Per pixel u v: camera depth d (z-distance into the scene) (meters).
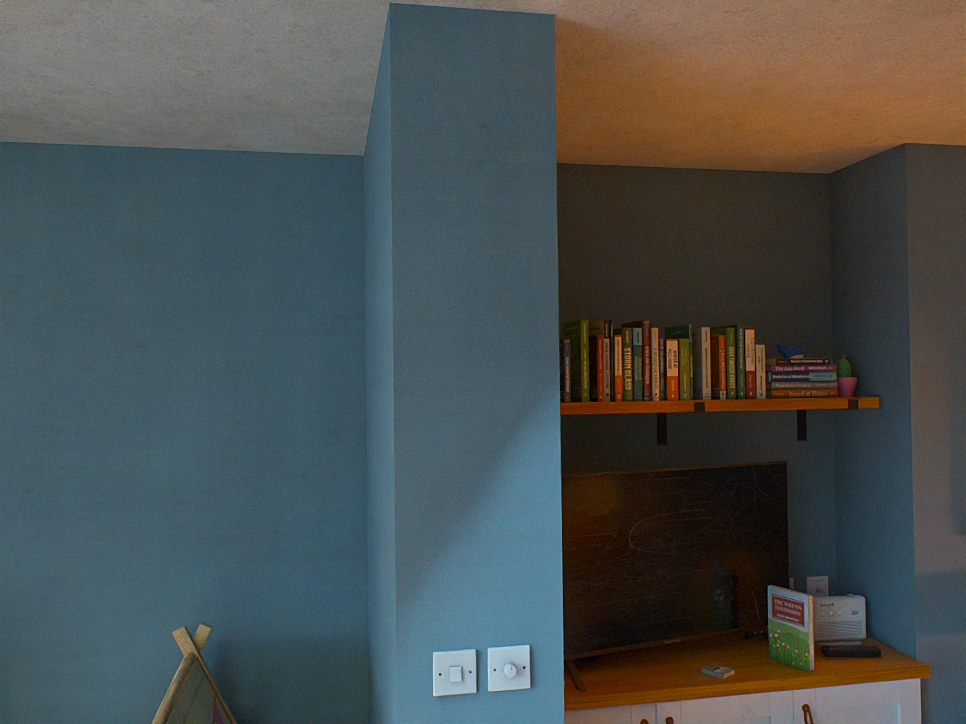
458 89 1.625
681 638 2.595
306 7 1.619
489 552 1.618
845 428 2.941
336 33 1.743
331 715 2.647
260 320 2.630
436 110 1.615
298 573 2.636
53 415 2.508
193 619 2.573
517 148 1.645
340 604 2.659
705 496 2.640
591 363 2.595
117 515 2.537
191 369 2.587
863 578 2.850
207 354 2.597
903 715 2.533
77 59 1.866
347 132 2.446
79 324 2.527
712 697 2.395
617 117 2.334
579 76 2.010
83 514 2.519
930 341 2.629
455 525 1.606
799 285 2.992
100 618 2.522
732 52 1.872
